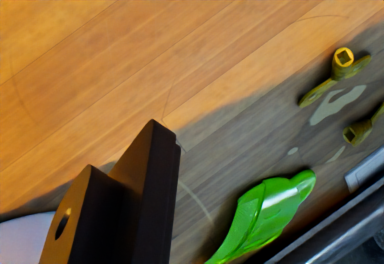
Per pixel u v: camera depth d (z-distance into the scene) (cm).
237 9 27.7
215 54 29.2
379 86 41.7
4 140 25.6
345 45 35.2
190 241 43.1
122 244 10.4
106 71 25.9
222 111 33.1
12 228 29.2
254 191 41.6
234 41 29.2
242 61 30.8
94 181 11.4
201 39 27.8
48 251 11.4
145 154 11.7
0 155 26.1
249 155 38.6
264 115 36.0
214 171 37.6
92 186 11.3
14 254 28.4
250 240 45.5
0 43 21.9
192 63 28.7
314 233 51.6
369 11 34.0
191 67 28.9
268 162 40.8
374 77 40.3
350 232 53.3
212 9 26.7
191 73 29.2
